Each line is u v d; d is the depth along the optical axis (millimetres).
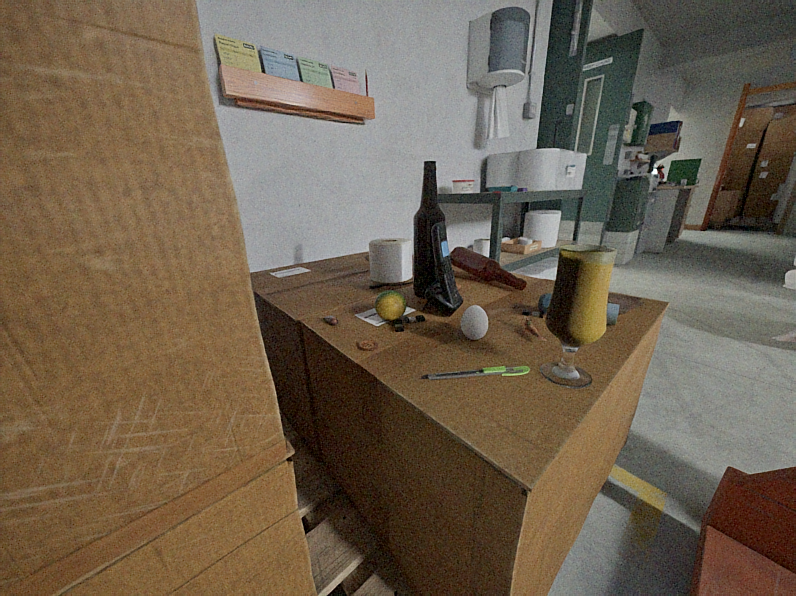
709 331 1565
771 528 530
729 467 585
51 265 147
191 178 174
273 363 804
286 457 274
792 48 3393
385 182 1278
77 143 144
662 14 2766
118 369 172
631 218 2815
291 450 277
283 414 852
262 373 230
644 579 585
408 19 1169
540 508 278
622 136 2613
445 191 1543
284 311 612
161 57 153
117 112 149
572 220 3067
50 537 167
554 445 273
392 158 1273
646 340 526
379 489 490
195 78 164
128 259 164
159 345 182
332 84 1032
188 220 177
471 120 1549
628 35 2417
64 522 170
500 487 263
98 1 135
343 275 867
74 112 140
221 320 201
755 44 2963
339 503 628
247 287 207
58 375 157
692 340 1480
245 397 226
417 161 1370
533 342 460
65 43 133
